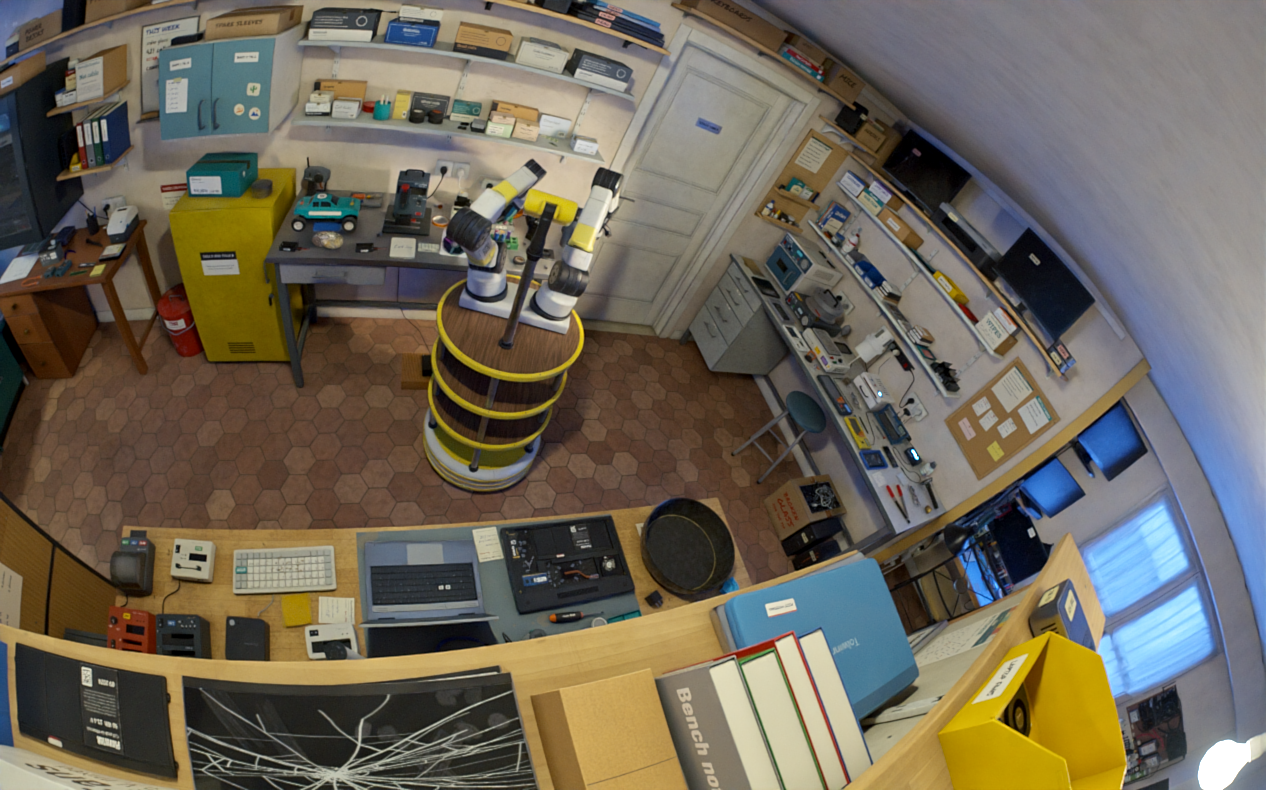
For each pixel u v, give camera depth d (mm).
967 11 384
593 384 2899
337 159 1606
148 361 1530
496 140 1651
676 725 291
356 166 1680
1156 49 111
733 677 266
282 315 1592
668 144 2257
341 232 1567
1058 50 278
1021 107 580
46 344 900
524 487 2259
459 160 1879
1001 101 650
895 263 2522
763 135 2324
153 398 1468
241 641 707
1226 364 377
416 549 1092
